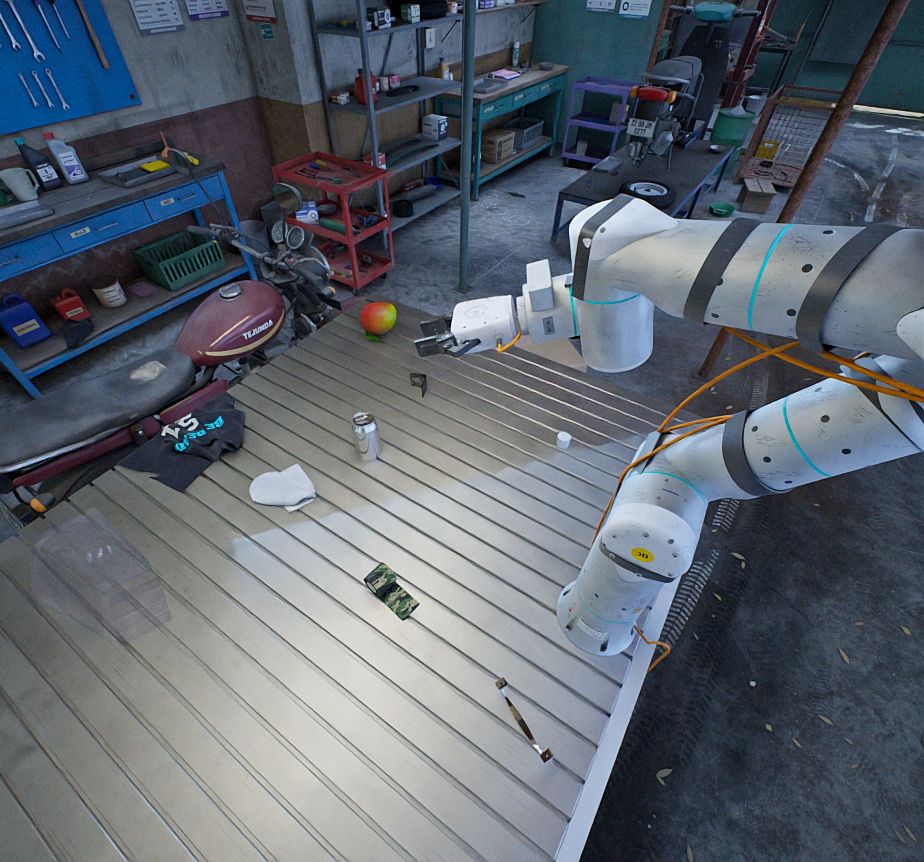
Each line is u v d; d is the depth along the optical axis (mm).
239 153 3601
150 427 1596
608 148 5201
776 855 1391
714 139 4940
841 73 6877
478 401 1378
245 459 1227
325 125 3553
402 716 827
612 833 1425
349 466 1227
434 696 849
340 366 1500
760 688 1697
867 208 4603
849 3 6358
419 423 1317
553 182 5072
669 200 3505
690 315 519
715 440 600
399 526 1090
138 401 1519
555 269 3779
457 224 4352
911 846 1405
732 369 555
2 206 2521
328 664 886
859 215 4491
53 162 2744
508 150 5019
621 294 582
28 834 720
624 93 4634
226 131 3455
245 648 905
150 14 2807
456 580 1001
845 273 397
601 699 846
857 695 1681
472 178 4649
